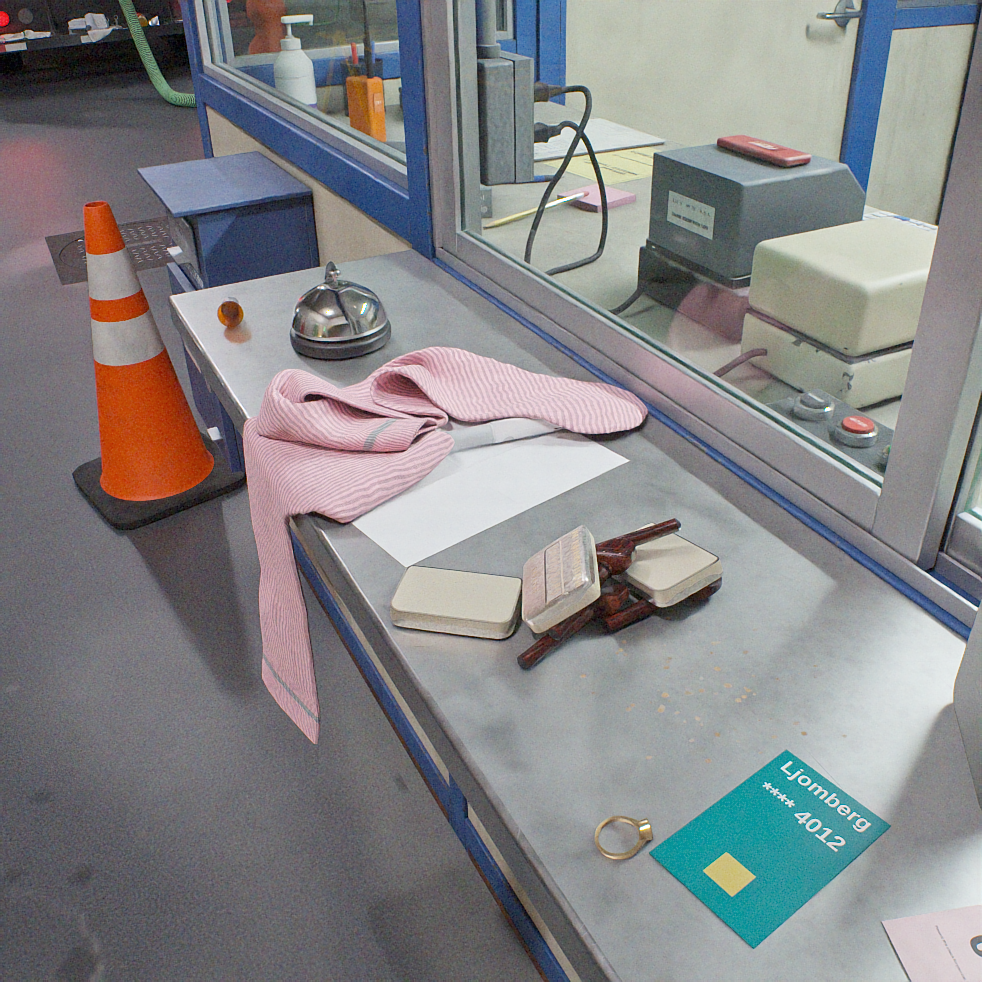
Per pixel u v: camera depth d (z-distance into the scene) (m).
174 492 2.339
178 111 6.595
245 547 2.196
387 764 1.647
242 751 1.678
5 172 5.301
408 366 0.699
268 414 0.654
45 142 5.924
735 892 0.364
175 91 6.805
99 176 5.128
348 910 1.410
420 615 0.493
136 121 6.359
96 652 1.903
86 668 1.864
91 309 2.165
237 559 2.158
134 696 1.797
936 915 0.352
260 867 1.475
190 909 1.414
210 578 2.101
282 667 0.768
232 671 1.850
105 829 1.539
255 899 1.428
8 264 3.938
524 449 0.653
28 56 9.435
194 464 2.372
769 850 0.380
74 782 1.623
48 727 1.732
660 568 0.503
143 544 2.215
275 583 0.729
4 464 2.541
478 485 0.616
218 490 2.370
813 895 0.362
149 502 2.311
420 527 0.578
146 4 7.954
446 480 0.622
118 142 5.829
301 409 0.634
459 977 1.317
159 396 2.257
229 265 1.307
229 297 0.864
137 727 1.730
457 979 1.315
